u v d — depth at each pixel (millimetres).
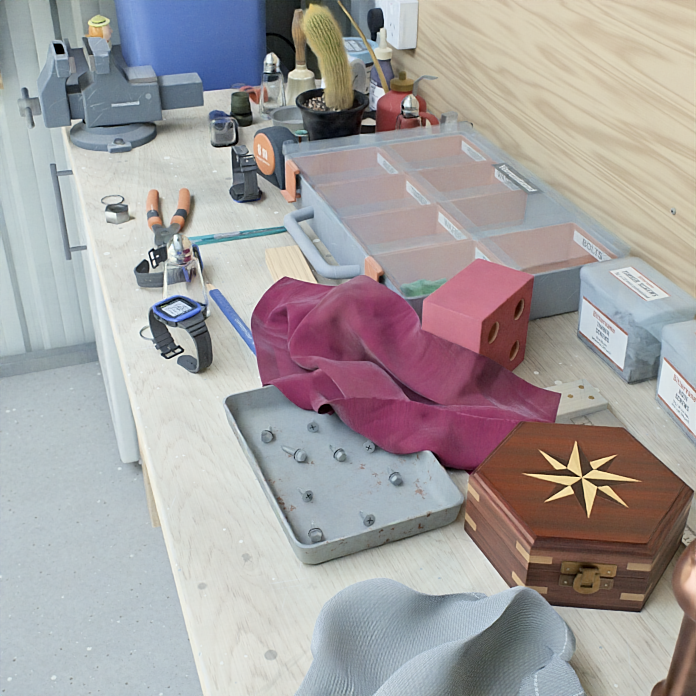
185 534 814
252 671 699
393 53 1776
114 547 2044
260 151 1395
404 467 882
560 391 954
